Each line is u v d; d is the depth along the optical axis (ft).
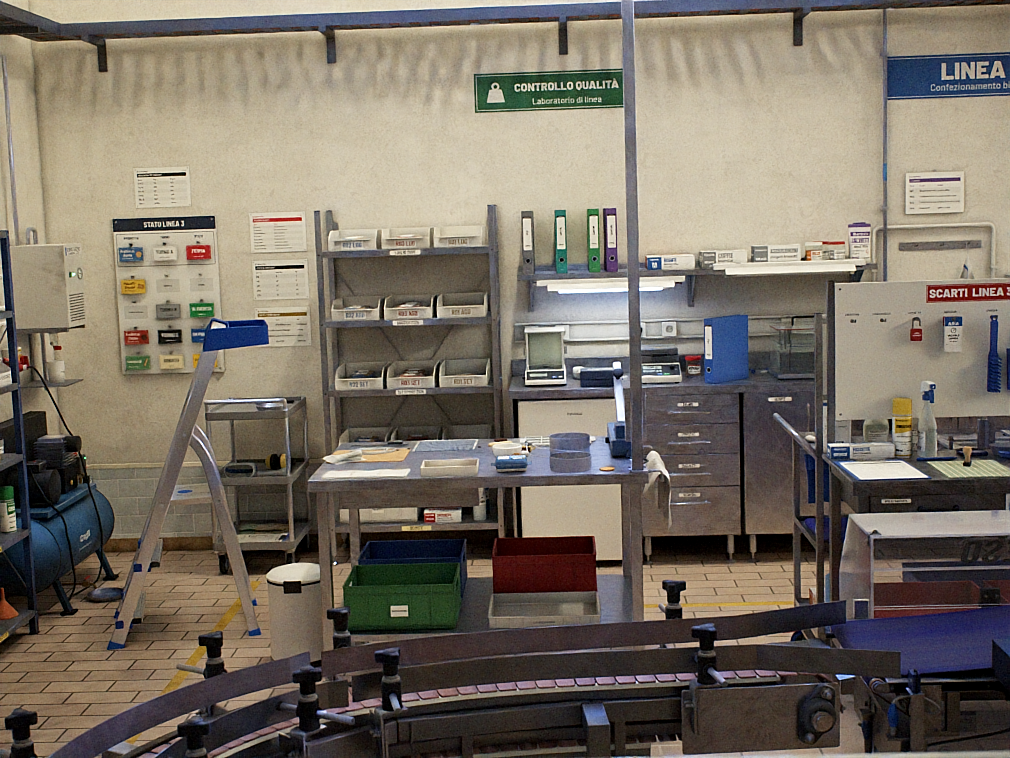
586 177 23.463
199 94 23.529
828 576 16.552
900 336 15.349
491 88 23.334
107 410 24.243
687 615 19.594
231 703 16.645
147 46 23.463
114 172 23.739
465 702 8.359
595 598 17.117
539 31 23.201
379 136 23.505
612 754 8.524
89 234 23.883
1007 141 23.143
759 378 22.482
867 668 8.243
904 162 23.245
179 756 7.174
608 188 23.472
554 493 22.179
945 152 23.201
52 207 23.849
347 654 8.619
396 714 8.255
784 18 23.034
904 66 23.049
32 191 23.358
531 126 23.394
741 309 23.636
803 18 23.023
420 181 23.571
